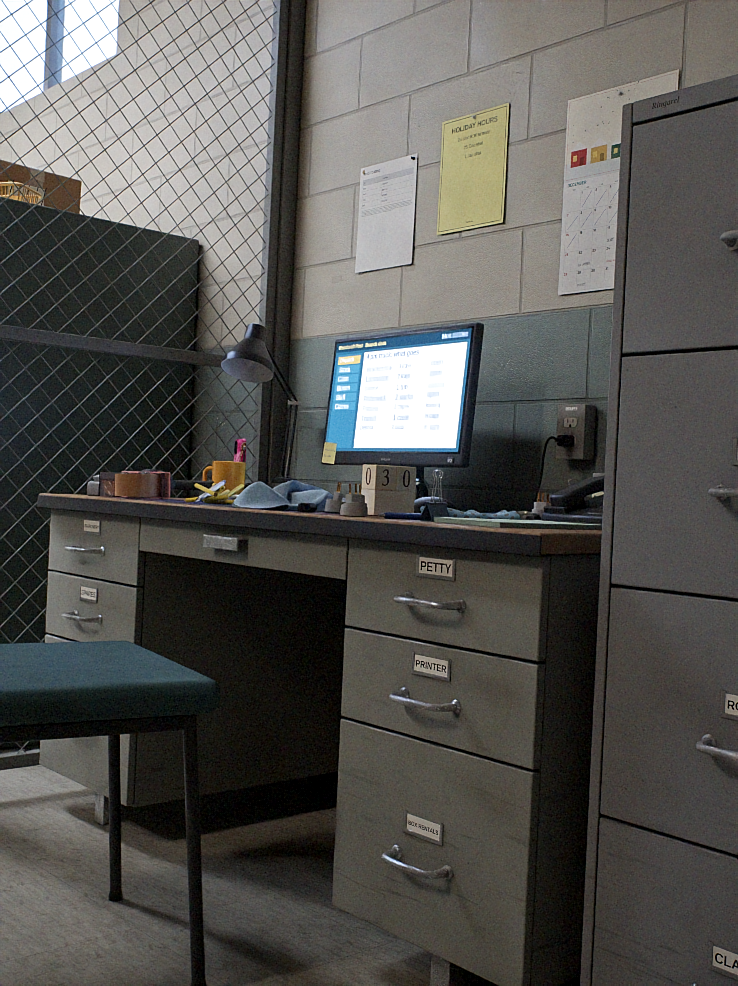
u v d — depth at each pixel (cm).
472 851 161.9
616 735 149.7
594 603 162.3
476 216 265.5
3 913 199.0
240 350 275.0
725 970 136.6
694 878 140.4
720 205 140.7
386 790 175.8
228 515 205.7
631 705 148.1
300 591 264.0
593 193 240.2
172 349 293.3
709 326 141.3
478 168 265.6
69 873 220.4
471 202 266.9
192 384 355.4
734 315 138.8
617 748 149.5
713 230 141.4
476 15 268.2
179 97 366.8
